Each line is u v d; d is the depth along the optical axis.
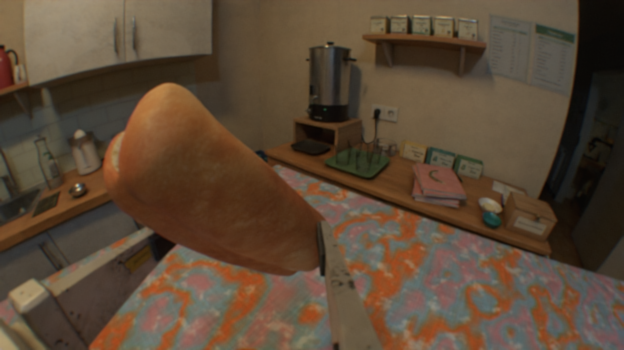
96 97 0.753
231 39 1.371
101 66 0.570
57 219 0.382
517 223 0.469
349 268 0.367
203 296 0.286
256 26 1.495
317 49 0.943
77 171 0.686
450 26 0.666
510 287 0.265
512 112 0.704
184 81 1.200
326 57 0.942
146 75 0.974
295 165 0.982
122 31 0.589
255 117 1.806
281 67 1.518
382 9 0.924
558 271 0.250
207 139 0.063
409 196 0.713
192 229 0.069
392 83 1.057
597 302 0.133
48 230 0.354
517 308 0.220
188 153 0.057
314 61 0.981
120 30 0.579
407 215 0.515
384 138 1.149
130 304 0.229
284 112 1.656
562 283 0.220
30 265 0.266
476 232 0.554
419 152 0.987
